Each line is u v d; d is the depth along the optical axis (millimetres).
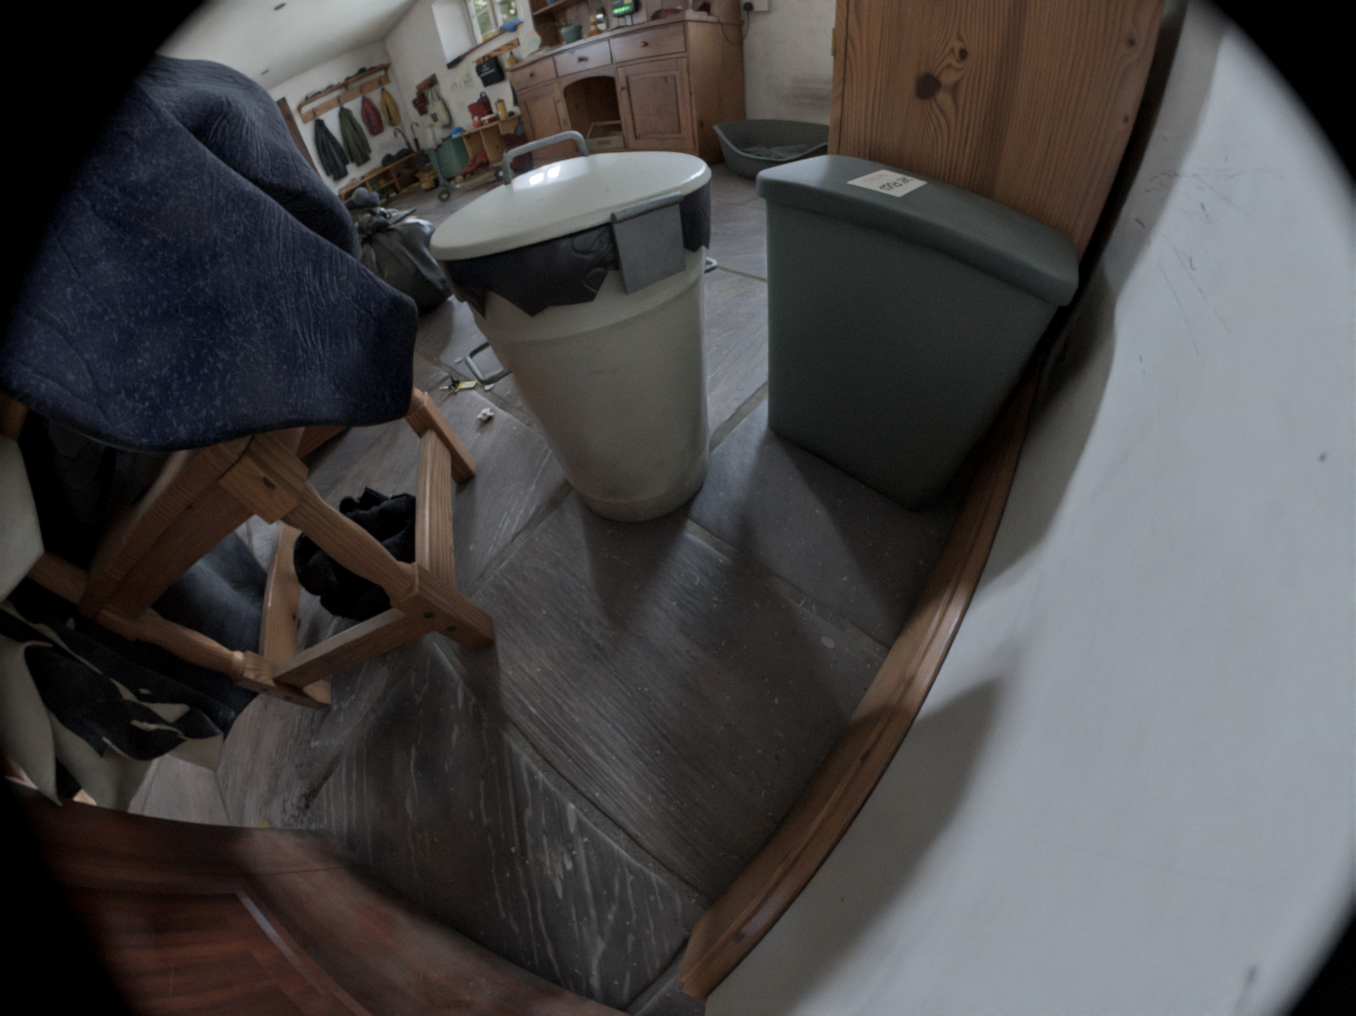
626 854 421
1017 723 159
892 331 403
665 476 557
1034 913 72
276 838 286
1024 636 206
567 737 492
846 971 128
